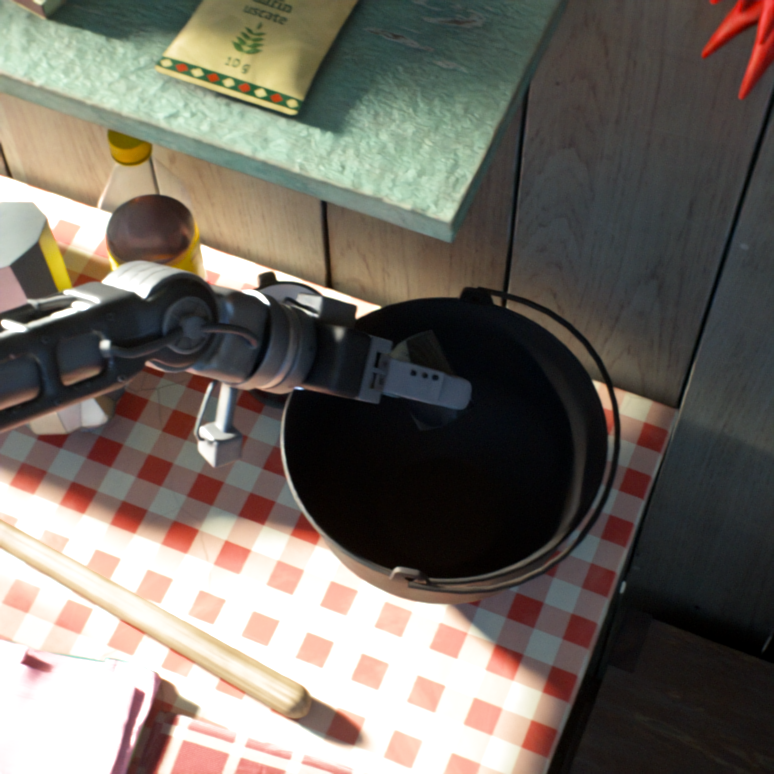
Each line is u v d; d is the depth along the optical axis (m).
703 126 1.113
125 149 1.200
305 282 1.484
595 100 1.135
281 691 1.249
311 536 1.348
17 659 1.273
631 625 1.723
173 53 0.997
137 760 1.247
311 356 1.099
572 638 1.301
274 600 1.318
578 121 1.161
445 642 1.299
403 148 0.968
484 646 1.297
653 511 1.610
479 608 1.315
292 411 1.250
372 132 0.975
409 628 1.305
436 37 1.015
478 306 1.299
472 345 1.332
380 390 1.131
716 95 1.082
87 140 1.450
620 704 1.679
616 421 1.229
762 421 1.393
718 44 1.011
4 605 1.315
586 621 1.309
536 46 1.012
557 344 1.279
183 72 0.990
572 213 1.255
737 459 1.463
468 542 1.340
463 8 1.028
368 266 1.439
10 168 1.549
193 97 0.989
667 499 1.578
